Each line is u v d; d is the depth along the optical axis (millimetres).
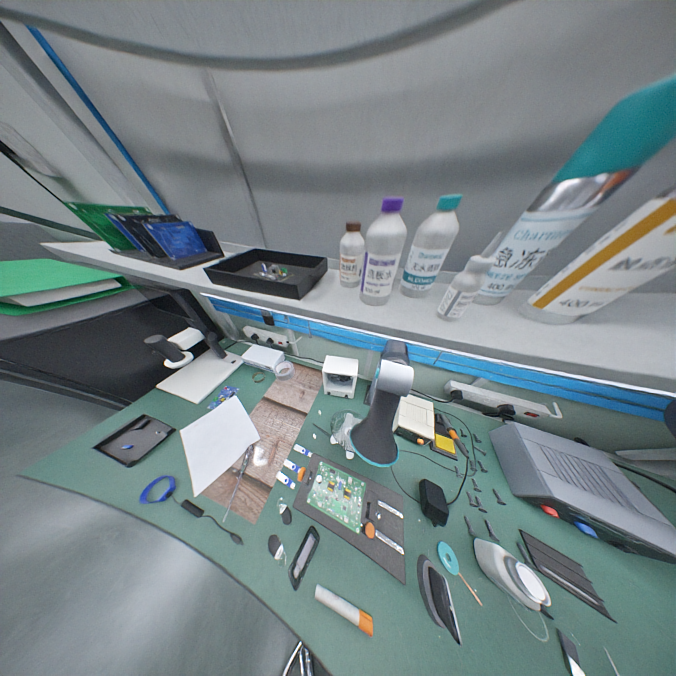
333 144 410
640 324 315
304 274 489
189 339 762
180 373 889
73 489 621
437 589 419
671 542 478
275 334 915
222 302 885
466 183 383
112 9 395
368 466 619
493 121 340
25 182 868
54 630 956
